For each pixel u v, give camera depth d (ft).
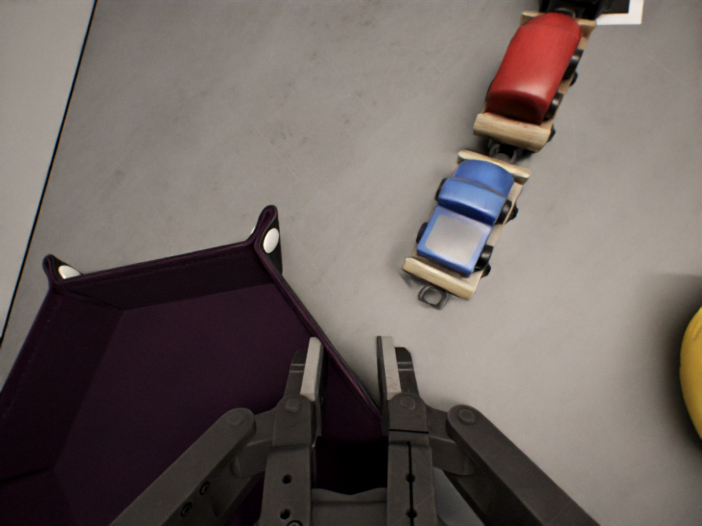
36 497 0.677
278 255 0.640
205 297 0.714
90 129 0.868
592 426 0.553
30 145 0.829
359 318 0.656
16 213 0.818
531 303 0.599
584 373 0.566
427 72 0.707
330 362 0.640
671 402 0.537
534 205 0.623
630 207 0.591
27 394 0.652
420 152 0.683
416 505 0.300
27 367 0.641
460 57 0.697
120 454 0.697
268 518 0.295
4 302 0.817
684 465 0.522
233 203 0.751
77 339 0.692
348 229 0.688
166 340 0.717
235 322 0.692
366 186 0.695
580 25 0.554
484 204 0.476
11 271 0.822
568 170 0.621
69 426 0.725
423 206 0.664
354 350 0.648
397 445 0.353
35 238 0.848
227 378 0.677
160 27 0.873
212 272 0.636
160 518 0.314
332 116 0.735
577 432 0.556
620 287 0.575
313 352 0.511
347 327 0.658
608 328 0.570
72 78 0.900
